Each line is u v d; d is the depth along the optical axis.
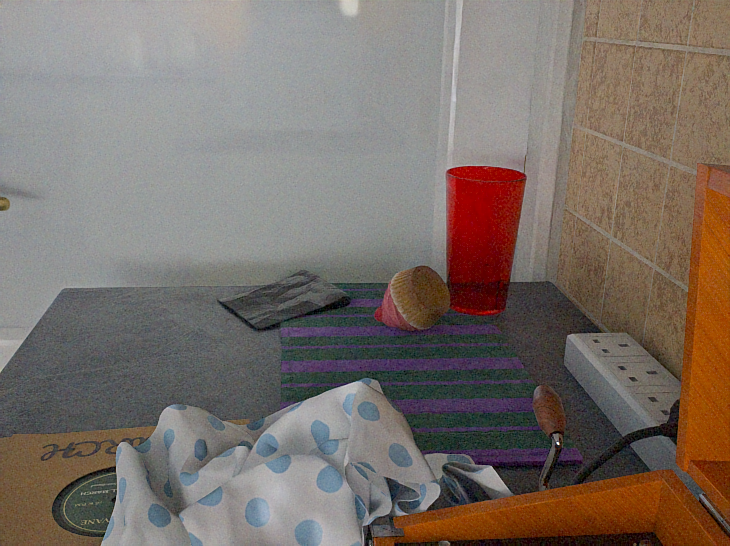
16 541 0.472
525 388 0.704
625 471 0.588
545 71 0.979
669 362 0.712
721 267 0.380
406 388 0.698
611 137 0.831
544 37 0.982
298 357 0.754
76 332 0.807
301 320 0.844
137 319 0.844
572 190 0.938
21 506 0.505
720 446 0.413
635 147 0.778
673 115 0.700
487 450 0.603
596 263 0.871
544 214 1.024
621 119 0.804
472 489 0.472
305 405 0.452
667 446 0.565
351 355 0.762
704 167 0.365
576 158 0.925
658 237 0.733
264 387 0.701
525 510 0.414
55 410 0.652
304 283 0.916
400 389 0.696
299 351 0.767
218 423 0.528
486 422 0.644
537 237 1.033
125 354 0.759
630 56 0.782
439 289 0.806
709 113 0.643
